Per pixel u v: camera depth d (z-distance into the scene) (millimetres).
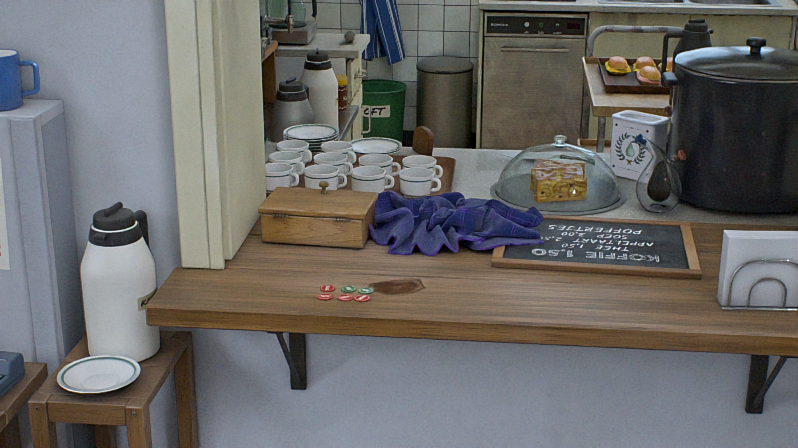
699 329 1868
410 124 6045
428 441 2233
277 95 3337
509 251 2174
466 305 1956
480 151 2915
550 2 5203
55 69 2059
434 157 2765
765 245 1909
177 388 2192
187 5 1945
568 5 5145
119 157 2103
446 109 5689
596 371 2147
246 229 2253
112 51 2037
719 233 2295
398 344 2171
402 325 1914
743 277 1929
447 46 5888
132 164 2105
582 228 2296
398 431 2233
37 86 2012
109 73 2052
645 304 1962
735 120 2377
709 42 3609
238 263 2134
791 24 5109
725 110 2380
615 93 3868
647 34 5191
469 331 1905
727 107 2376
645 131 2639
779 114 2357
